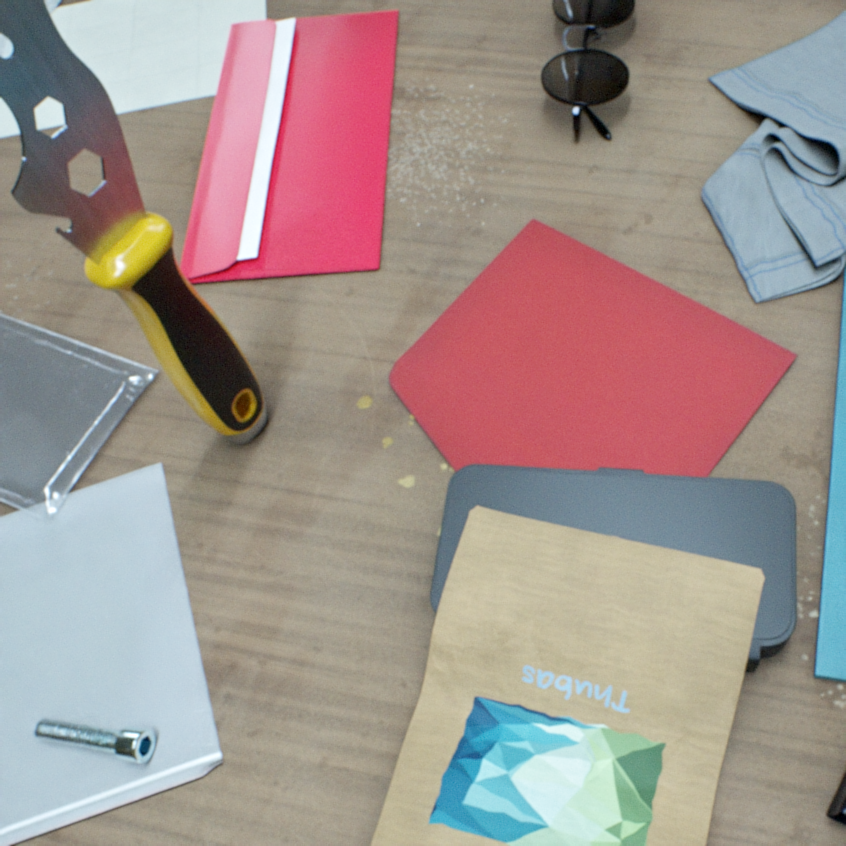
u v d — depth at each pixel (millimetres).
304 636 365
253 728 350
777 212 440
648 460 387
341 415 408
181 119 497
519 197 457
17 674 364
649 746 335
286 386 416
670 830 320
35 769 348
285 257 446
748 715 342
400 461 396
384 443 400
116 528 390
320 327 429
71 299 446
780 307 420
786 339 412
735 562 348
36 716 356
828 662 344
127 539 387
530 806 320
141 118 500
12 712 358
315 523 386
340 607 369
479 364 413
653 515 357
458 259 442
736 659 330
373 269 441
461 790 321
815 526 373
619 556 343
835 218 421
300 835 332
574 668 337
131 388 421
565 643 337
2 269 458
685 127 472
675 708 332
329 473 395
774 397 400
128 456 405
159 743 349
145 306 312
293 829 333
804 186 441
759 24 504
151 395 418
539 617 338
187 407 414
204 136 490
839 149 422
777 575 345
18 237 467
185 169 480
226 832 334
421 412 404
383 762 342
